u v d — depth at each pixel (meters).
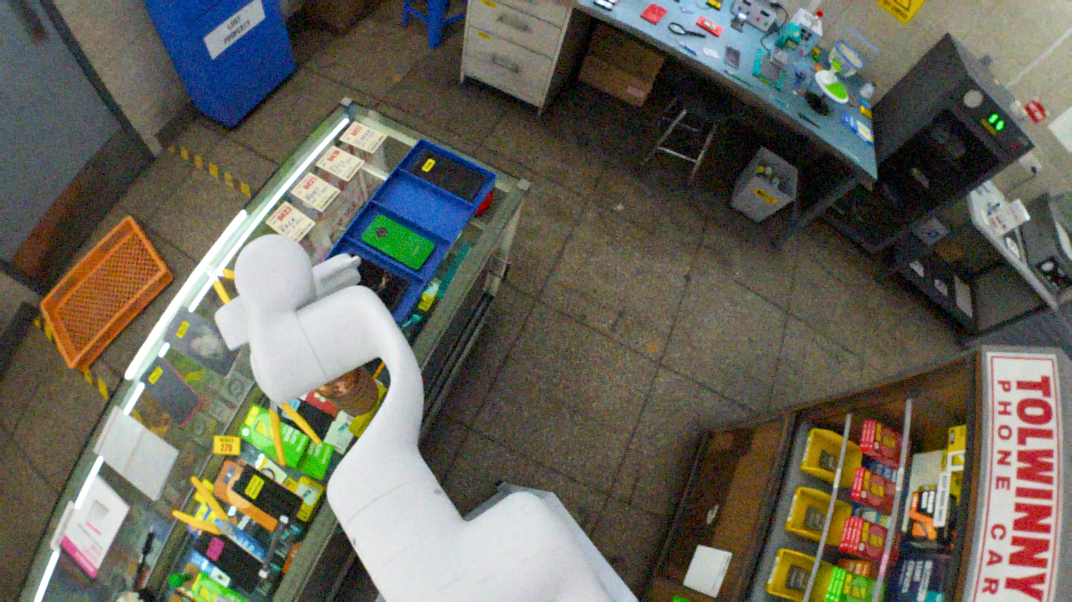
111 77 1.302
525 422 1.694
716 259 2.178
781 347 2.065
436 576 0.260
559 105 2.365
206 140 1.863
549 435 1.693
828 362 2.096
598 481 1.659
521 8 1.751
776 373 2.003
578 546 0.305
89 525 0.505
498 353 1.777
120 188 1.632
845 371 2.100
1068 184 1.593
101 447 0.564
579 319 1.902
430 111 2.176
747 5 1.771
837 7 1.760
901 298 2.423
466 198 0.893
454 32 2.457
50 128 1.126
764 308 2.130
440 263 0.828
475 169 0.926
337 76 2.161
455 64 2.345
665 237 2.160
